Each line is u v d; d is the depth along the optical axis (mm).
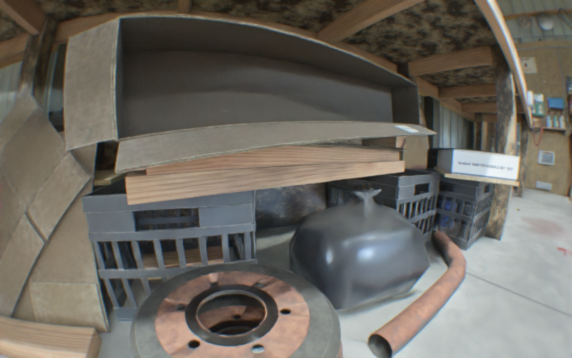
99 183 371
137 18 183
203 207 357
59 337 172
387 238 379
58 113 374
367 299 379
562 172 1360
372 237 377
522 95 673
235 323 298
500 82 567
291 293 283
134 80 290
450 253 535
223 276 318
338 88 602
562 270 285
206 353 167
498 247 584
